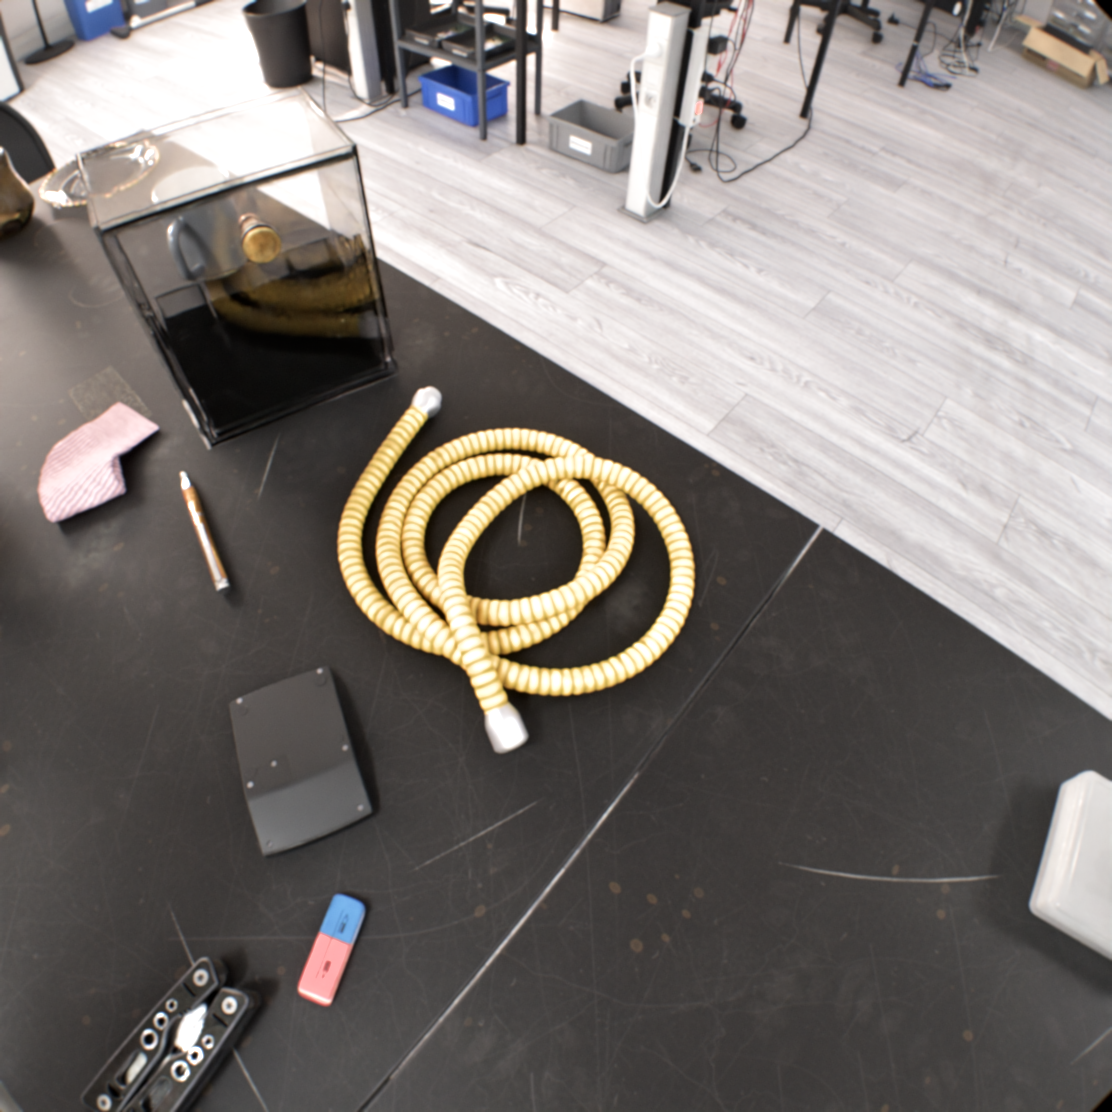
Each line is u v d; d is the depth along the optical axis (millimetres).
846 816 415
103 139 2404
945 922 379
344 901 373
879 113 2687
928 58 3181
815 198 2227
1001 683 467
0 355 628
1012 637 1320
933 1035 345
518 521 532
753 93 2709
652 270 1946
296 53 2523
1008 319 1910
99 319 657
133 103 2589
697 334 1794
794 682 464
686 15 1626
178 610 479
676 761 432
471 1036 345
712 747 438
